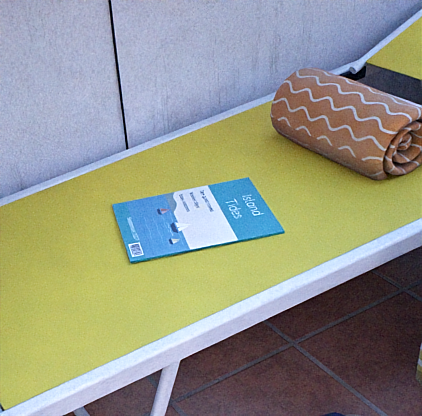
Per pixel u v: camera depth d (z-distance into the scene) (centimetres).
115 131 163.6
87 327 116.0
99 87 156.2
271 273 117.8
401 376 136.6
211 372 146.8
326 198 133.1
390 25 181.5
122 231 135.9
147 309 116.8
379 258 117.9
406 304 151.8
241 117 163.8
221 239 127.9
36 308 122.8
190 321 111.9
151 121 166.3
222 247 127.1
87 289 124.6
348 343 146.0
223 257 124.6
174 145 159.3
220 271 121.3
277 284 115.0
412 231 118.7
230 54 165.9
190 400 141.9
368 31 179.5
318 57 177.1
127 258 130.1
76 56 150.2
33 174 160.5
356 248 118.0
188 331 109.5
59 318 119.4
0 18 139.5
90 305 120.7
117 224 139.7
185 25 157.2
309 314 155.0
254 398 139.2
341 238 121.8
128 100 160.9
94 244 135.6
